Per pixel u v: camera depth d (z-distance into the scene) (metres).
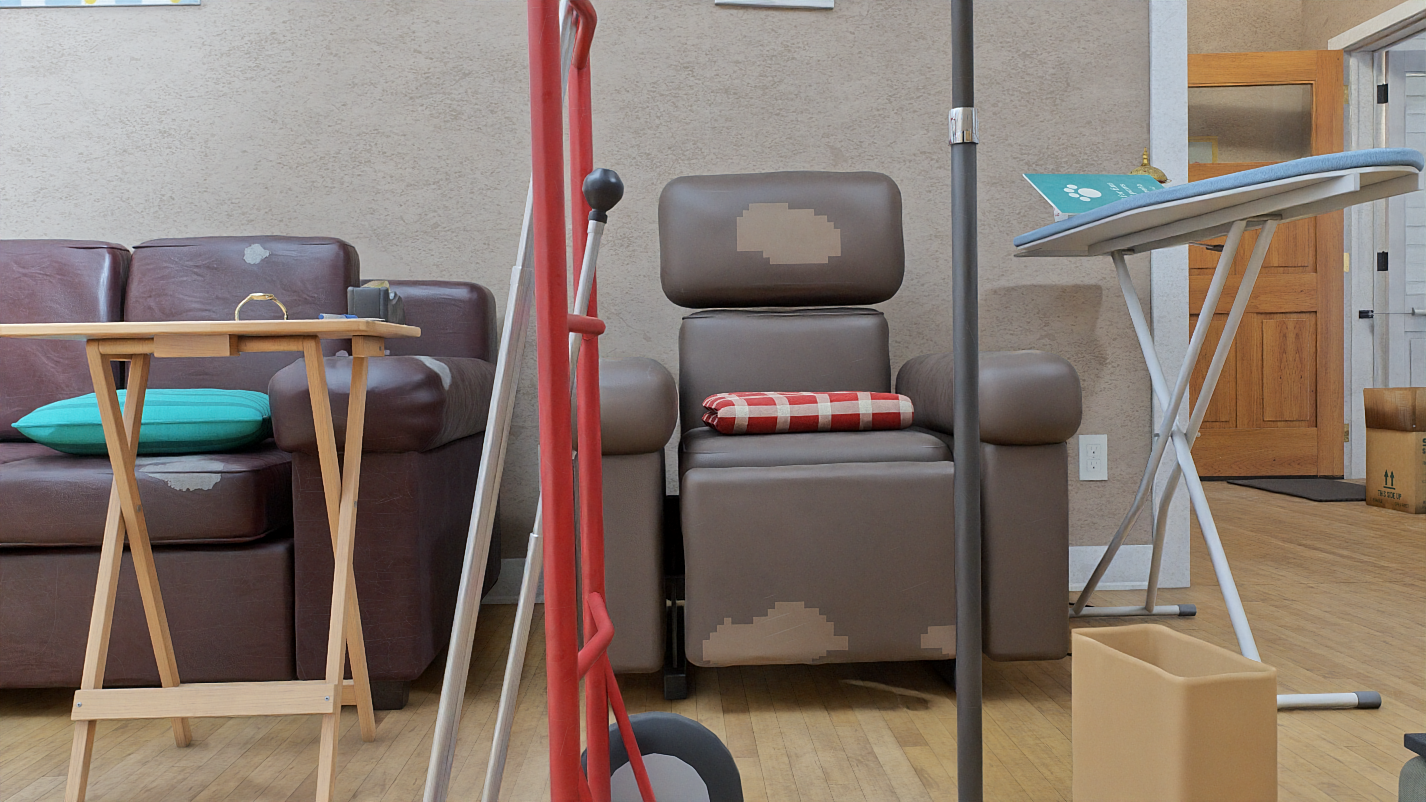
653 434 1.930
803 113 2.957
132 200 2.907
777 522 1.925
